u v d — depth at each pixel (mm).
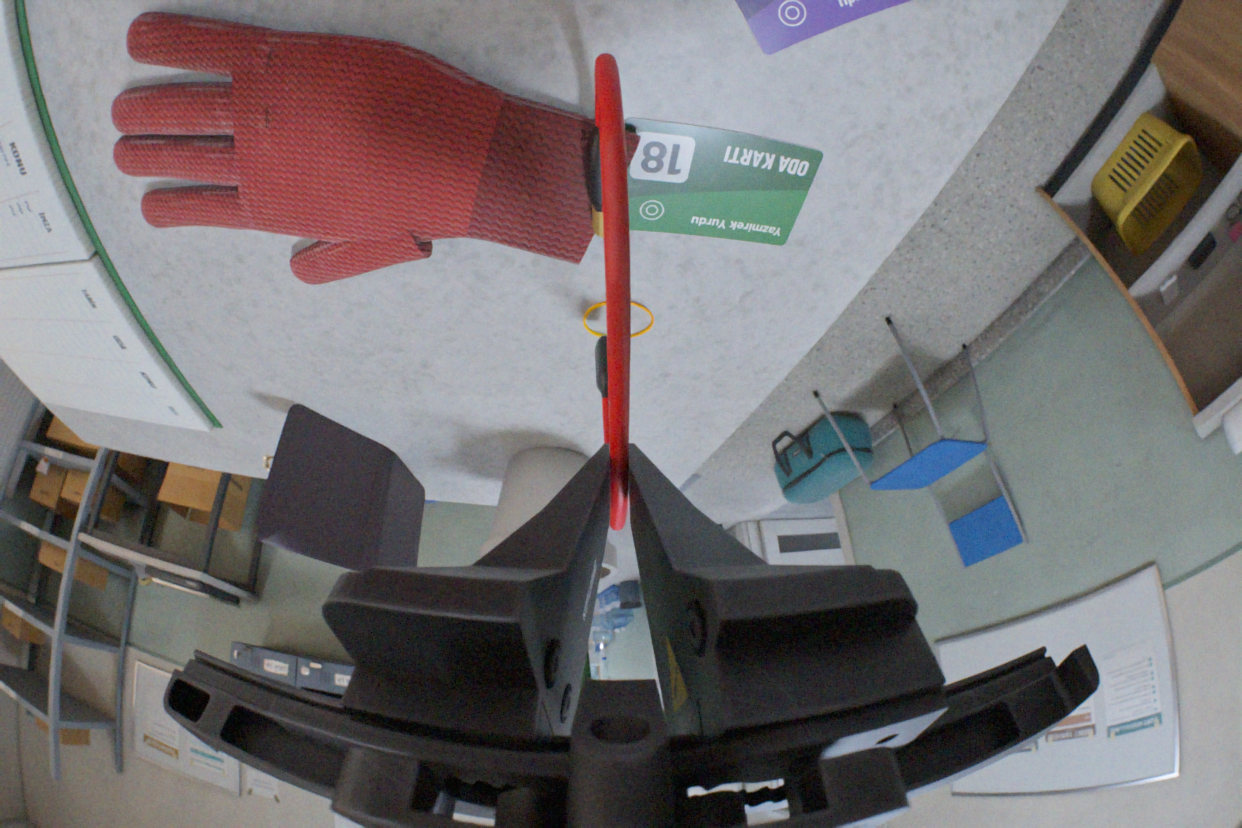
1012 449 1233
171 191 124
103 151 97
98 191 111
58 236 108
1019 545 1137
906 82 123
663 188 174
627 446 113
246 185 127
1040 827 582
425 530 1775
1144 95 385
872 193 172
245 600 1357
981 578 1271
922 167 156
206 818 765
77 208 110
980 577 1277
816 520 3253
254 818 870
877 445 1963
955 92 121
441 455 370
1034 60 519
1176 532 545
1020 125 677
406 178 141
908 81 123
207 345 225
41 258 112
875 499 1930
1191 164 376
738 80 133
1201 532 456
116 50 64
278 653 1119
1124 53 367
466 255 198
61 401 230
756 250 204
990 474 1320
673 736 54
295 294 203
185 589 1027
